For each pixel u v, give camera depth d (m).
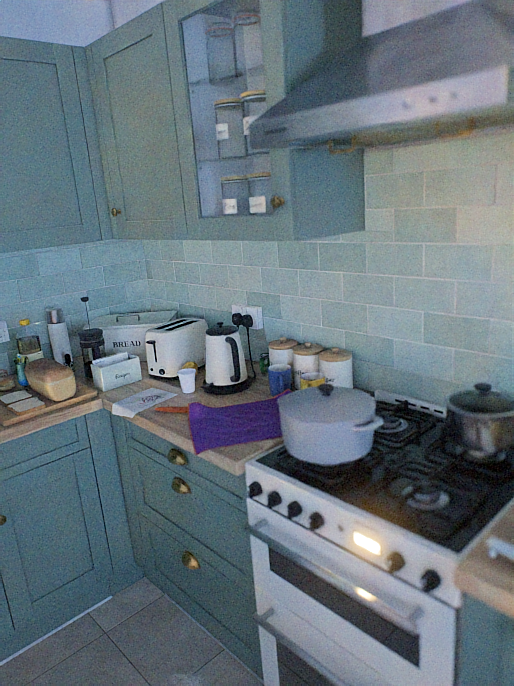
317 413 1.256
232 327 1.881
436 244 1.478
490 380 1.458
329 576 1.151
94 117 2.040
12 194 1.888
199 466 1.618
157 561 2.030
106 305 2.546
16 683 1.841
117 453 2.042
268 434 1.524
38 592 1.918
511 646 0.951
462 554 0.992
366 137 1.243
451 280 1.472
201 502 1.647
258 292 2.079
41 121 1.918
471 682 1.028
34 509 1.860
